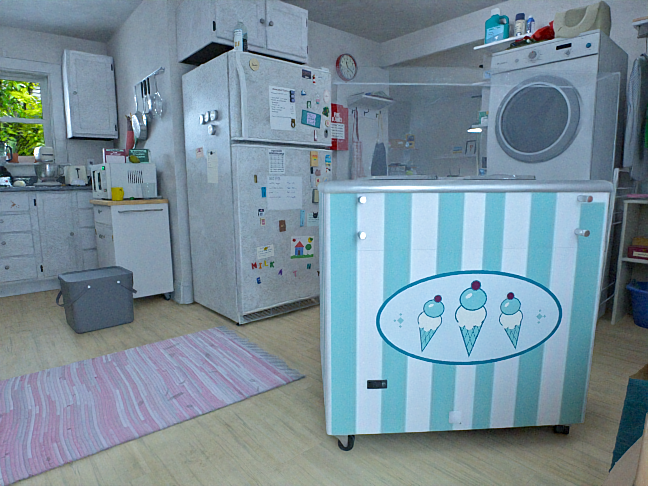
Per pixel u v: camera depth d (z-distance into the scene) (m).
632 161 2.276
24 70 3.586
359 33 3.879
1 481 1.183
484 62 3.352
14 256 3.245
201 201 2.765
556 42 2.171
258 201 2.480
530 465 1.265
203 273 2.871
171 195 3.039
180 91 2.887
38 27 3.524
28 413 1.559
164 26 2.816
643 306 2.421
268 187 2.515
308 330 2.505
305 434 1.453
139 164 2.995
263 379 1.859
